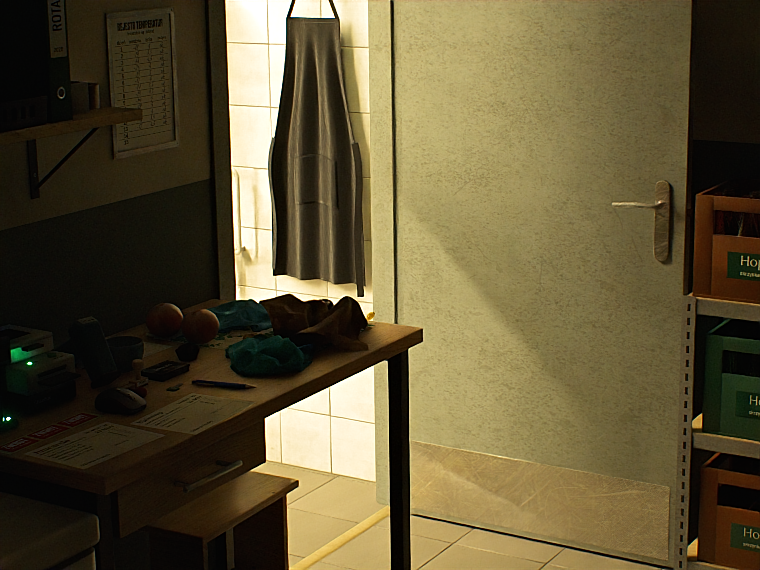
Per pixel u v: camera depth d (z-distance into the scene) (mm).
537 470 4535
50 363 2976
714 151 4268
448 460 4689
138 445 2775
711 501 4140
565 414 4450
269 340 3315
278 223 5035
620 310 4292
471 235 4488
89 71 3362
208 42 3698
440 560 4474
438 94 4447
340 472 5163
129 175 3514
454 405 4639
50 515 2590
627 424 4354
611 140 4201
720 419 4078
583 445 4440
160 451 2748
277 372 3186
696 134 4285
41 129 2914
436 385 4657
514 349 4492
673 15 4038
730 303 3982
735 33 4169
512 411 4539
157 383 3145
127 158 3502
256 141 5060
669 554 4370
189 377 3182
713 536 4159
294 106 4899
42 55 2930
